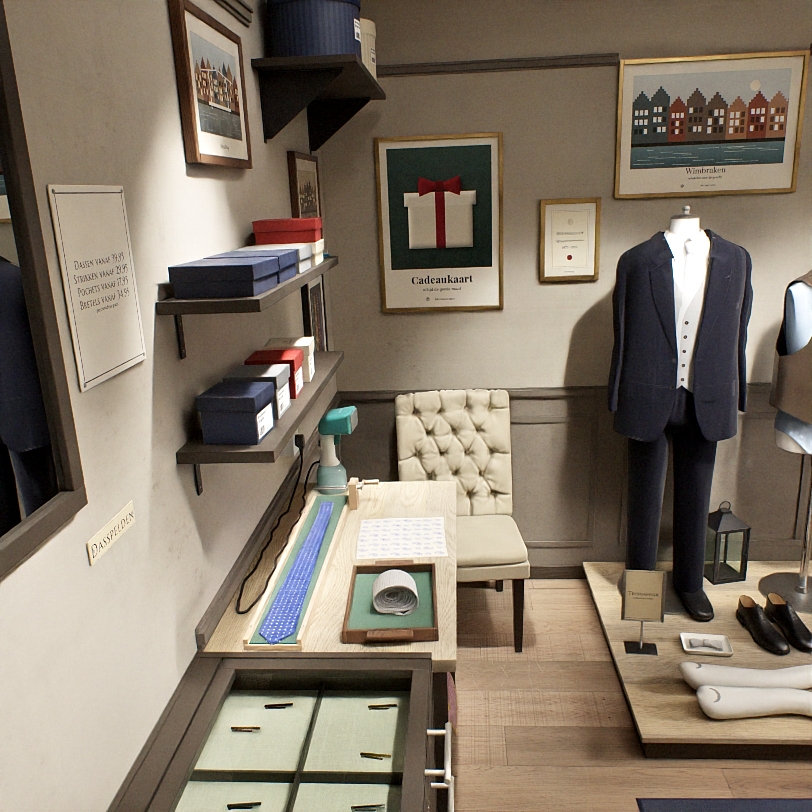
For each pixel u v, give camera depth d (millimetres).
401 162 3134
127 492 1269
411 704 1391
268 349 1972
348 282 3296
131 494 1284
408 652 1545
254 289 1421
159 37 1447
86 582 1125
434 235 3209
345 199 3198
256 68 2119
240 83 1916
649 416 2912
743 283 2792
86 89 1156
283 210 2453
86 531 1129
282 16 2143
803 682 2587
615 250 3188
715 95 2989
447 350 3353
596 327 3283
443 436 3260
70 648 1076
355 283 3295
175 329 1499
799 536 3487
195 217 1626
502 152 3087
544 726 2637
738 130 3019
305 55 2148
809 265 3155
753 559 3541
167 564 1434
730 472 3429
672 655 2840
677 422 2940
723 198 3103
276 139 2376
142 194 1354
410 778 1216
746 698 2472
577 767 2444
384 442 3492
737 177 3069
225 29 1781
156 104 1426
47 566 1021
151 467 1369
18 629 952
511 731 2619
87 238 1139
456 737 2600
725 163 3057
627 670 2763
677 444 3031
